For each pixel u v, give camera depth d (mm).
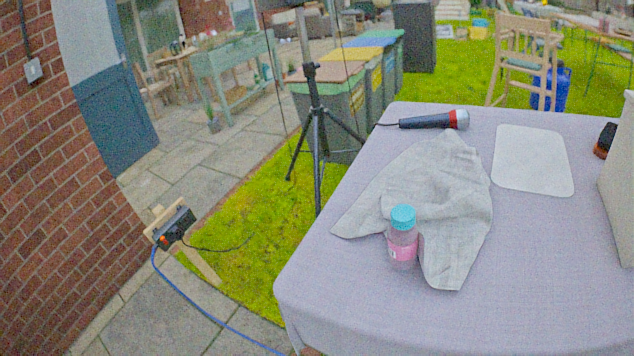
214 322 791
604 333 126
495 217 352
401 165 504
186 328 734
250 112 2797
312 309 266
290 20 7943
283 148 2000
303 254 347
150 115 3345
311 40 6595
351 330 242
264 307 881
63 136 664
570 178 373
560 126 529
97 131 1664
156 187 1694
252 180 1684
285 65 4509
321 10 10164
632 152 233
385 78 2230
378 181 471
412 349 218
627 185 233
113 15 1673
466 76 2912
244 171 1811
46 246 483
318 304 272
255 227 1315
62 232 594
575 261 237
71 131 707
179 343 657
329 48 5299
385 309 257
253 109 2864
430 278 274
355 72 1497
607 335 121
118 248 893
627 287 157
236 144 2187
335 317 254
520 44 4197
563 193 349
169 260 1078
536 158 446
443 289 257
